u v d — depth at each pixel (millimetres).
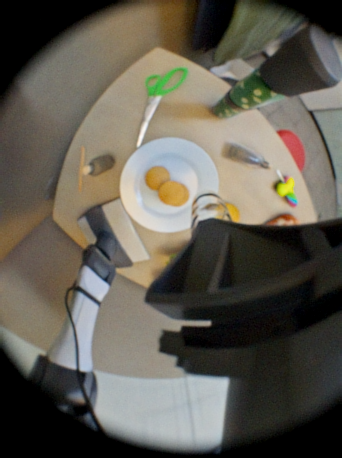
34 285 95
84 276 157
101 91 142
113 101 163
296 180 323
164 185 272
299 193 345
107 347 155
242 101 111
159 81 157
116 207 287
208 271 62
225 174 298
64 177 220
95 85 105
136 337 254
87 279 159
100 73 81
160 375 160
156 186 278
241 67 414
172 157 261
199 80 171
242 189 320
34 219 164
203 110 219
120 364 131
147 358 202
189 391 129
